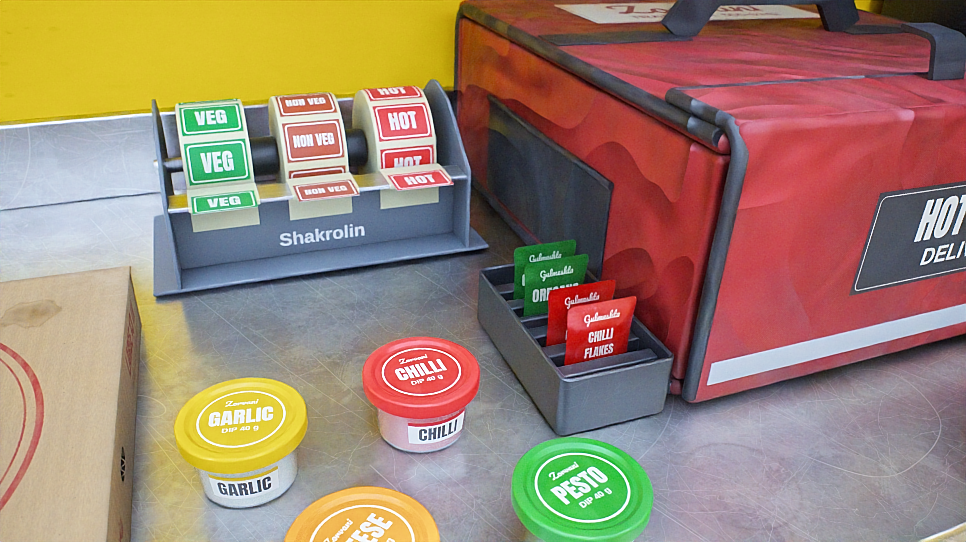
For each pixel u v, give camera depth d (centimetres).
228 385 40.3
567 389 41.9
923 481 41.2
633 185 47.5
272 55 72.5
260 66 72.5
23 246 61.9
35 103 66.7
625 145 47.7
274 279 58.5
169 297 55.6
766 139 37.8
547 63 56.6
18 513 30.8
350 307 55.3
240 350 50.1
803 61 54.3
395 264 61.4
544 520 32.8
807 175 40.1
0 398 37.2
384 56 76.5
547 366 43.3
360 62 75.9
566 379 41.7
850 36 64.1
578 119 53.0
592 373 43.8
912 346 51.8
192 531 36.5
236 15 69.6
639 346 47.3
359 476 40.3
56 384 38.4
